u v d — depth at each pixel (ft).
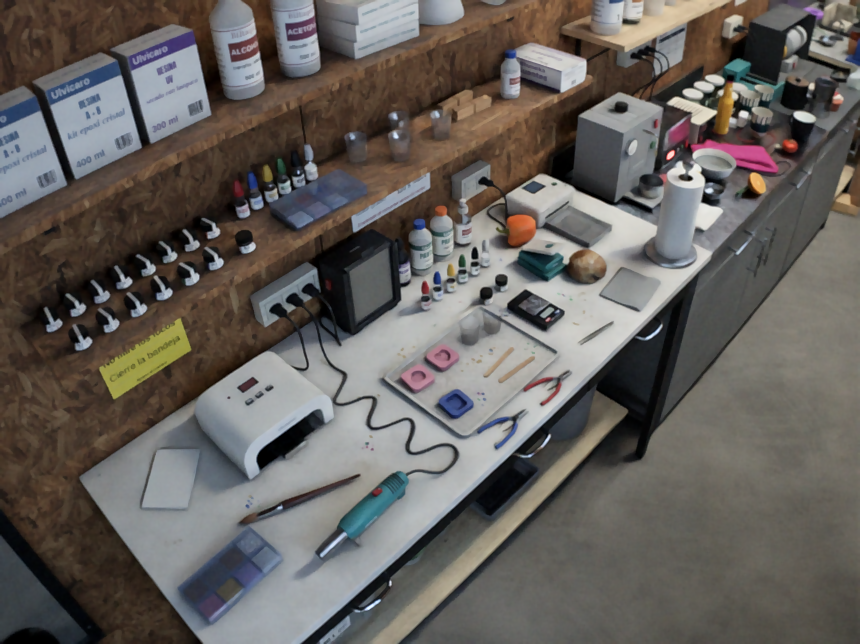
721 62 9.730
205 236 4.466
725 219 6.954
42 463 4.466
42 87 3.079
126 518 4.472
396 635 6.148
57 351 3.757
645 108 7.028
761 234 8.018
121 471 4.760
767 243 8.461
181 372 5.065
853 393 8.759
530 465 7.384
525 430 4.904
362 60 4.254
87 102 3.233
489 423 4.931
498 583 7.179
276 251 4.334
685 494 7.835
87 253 4.078
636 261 6.232
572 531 7.586
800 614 6.615
